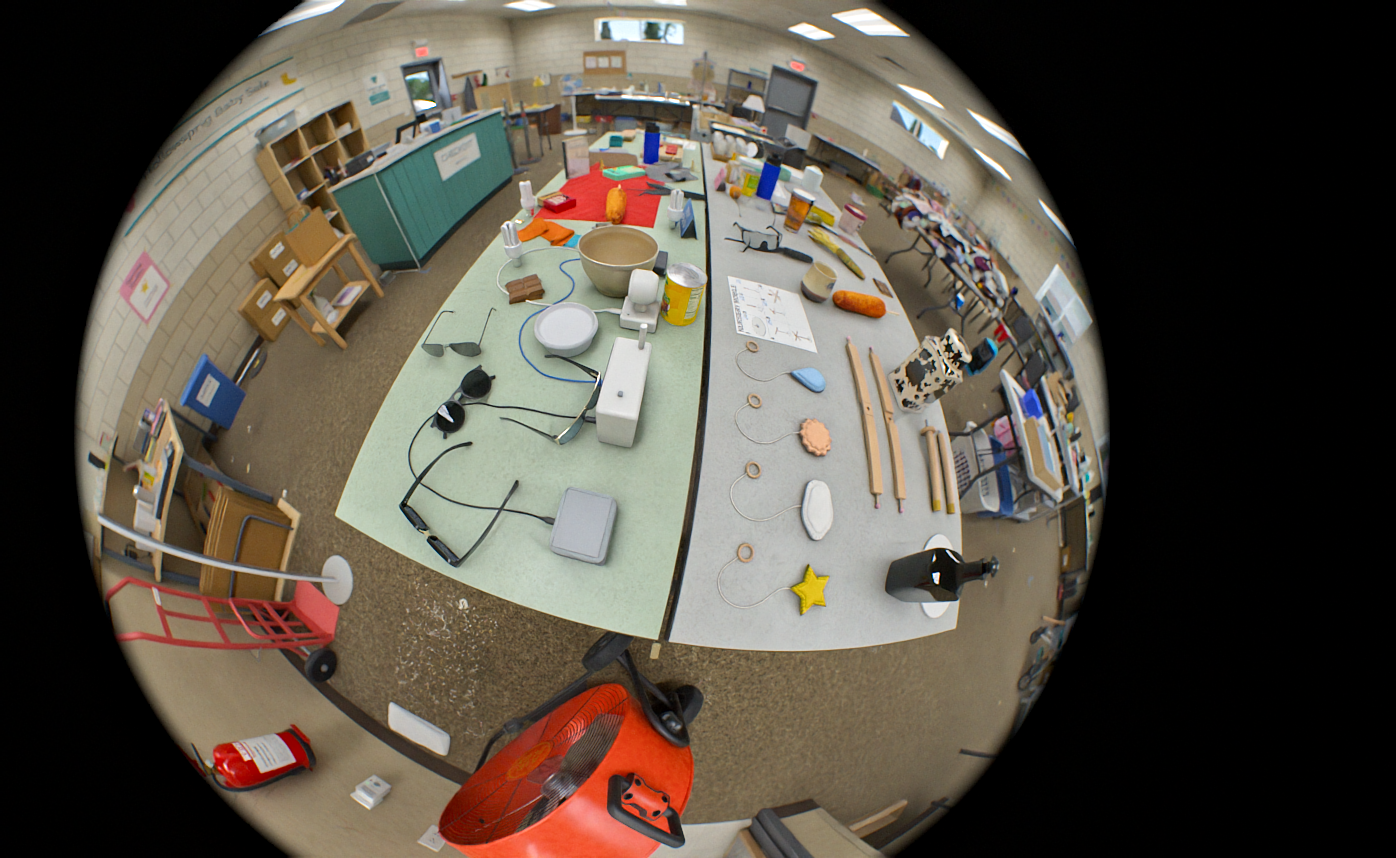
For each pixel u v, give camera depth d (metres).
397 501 0.438
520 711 0.827
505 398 0.509
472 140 1.731
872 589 0.333
